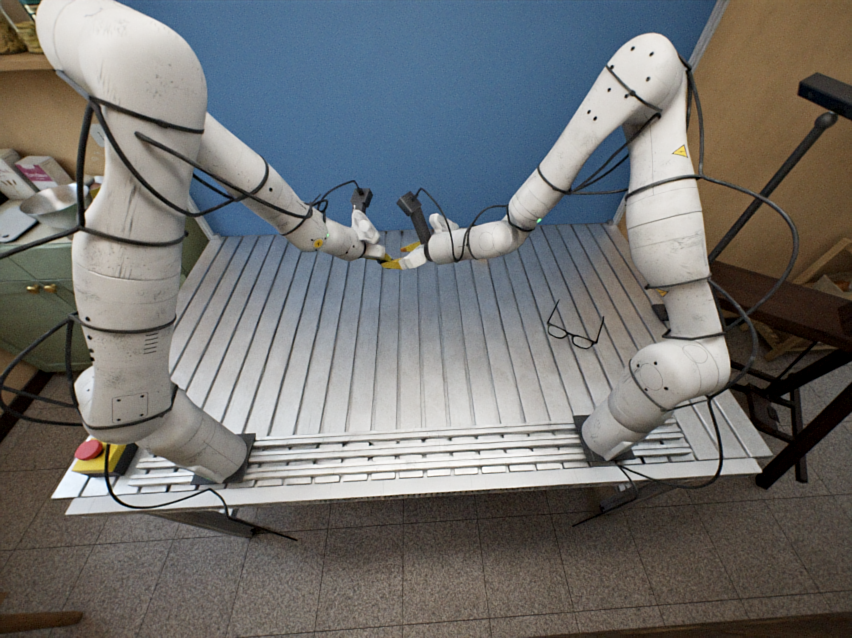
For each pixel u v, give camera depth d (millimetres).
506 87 907
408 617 1173
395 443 741
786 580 1234
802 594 1209
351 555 1288
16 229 1179
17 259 1176
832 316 1069
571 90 921
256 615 1177
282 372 858
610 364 870
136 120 286
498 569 1258
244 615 1177
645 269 487
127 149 294
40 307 1374
